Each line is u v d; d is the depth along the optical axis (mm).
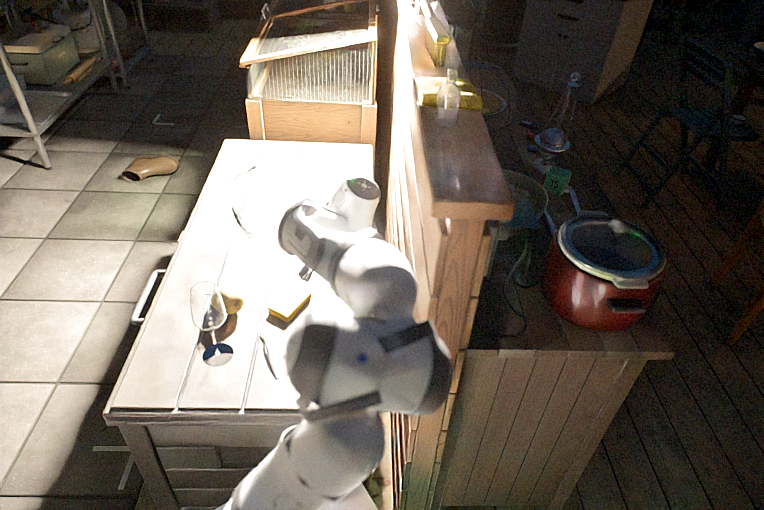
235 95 4019
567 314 1138
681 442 1934
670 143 3809
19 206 2797
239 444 1320
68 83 3378
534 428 1334
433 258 924
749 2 5660
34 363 2037
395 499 1572
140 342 1347
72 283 2380
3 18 4187
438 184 840
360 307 686
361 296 681
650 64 5097
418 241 1157
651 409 2035
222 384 1264
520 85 4507
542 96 4340
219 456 1371
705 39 5835
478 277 922
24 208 2786
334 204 1040
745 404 2079
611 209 3098
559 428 1337
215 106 3854
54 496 1662
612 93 4474
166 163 3028
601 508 1727
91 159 3196
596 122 4018
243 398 1240
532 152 1766
